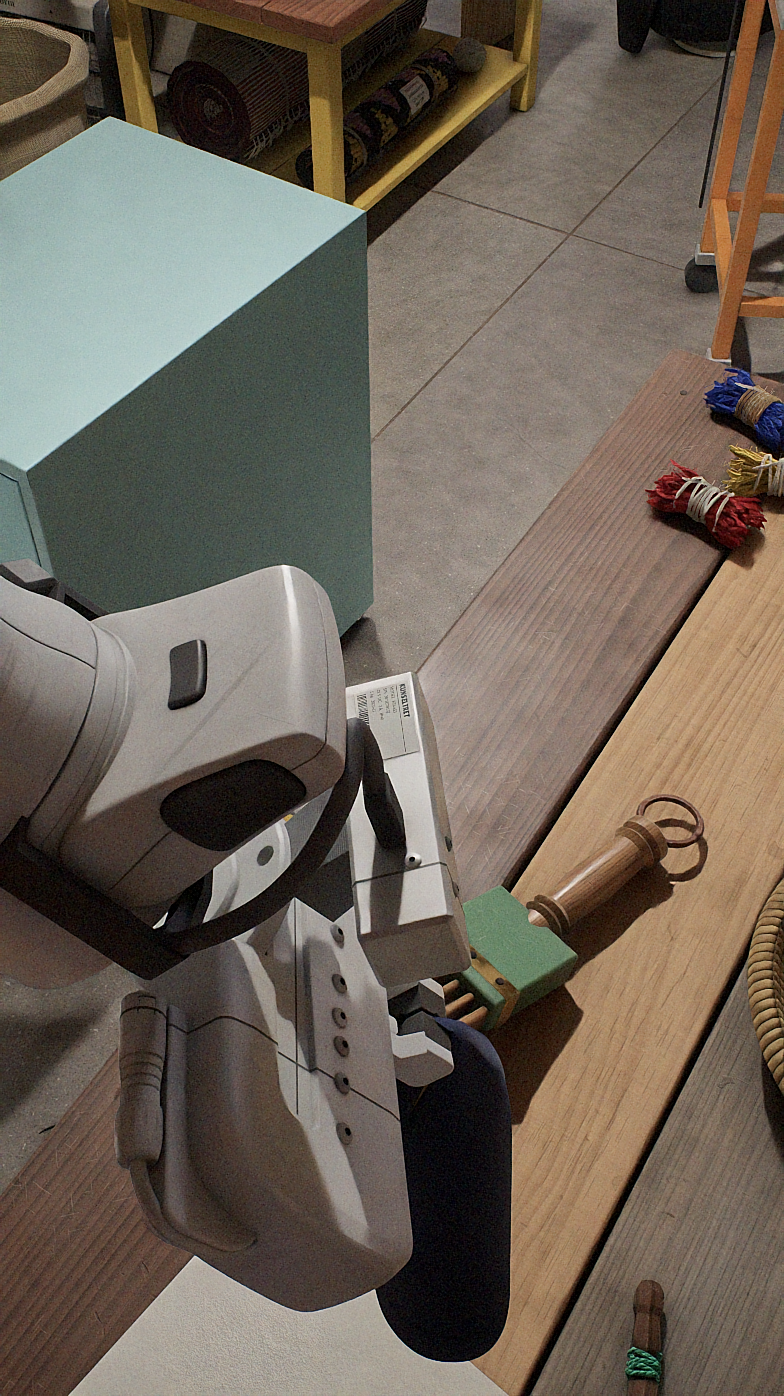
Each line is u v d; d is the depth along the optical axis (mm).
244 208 1604
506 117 3149
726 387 1198
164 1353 718
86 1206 768
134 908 333
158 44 3228
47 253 1544
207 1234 321
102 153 1686
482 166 3009
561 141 3079
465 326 2629
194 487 1556
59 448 1331
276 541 1767
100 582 1485
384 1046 399
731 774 962
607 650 1038
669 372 1258
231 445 1581
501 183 2963
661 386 1245
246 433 1597
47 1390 708
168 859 327
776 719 994
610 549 1108
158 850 324
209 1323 727
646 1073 819
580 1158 786
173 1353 718
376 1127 375
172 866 328
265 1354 717
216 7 2387
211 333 1455
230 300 1485
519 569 1094
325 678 324
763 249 2798
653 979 859
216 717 319
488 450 2392
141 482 1467
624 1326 727
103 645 339
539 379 2521
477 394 2493
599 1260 751
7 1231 760
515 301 2680
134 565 1524
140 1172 317
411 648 2093
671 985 856
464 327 2627
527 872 911
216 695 324
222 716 319
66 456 1345
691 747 978
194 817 320
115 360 1416
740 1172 780
